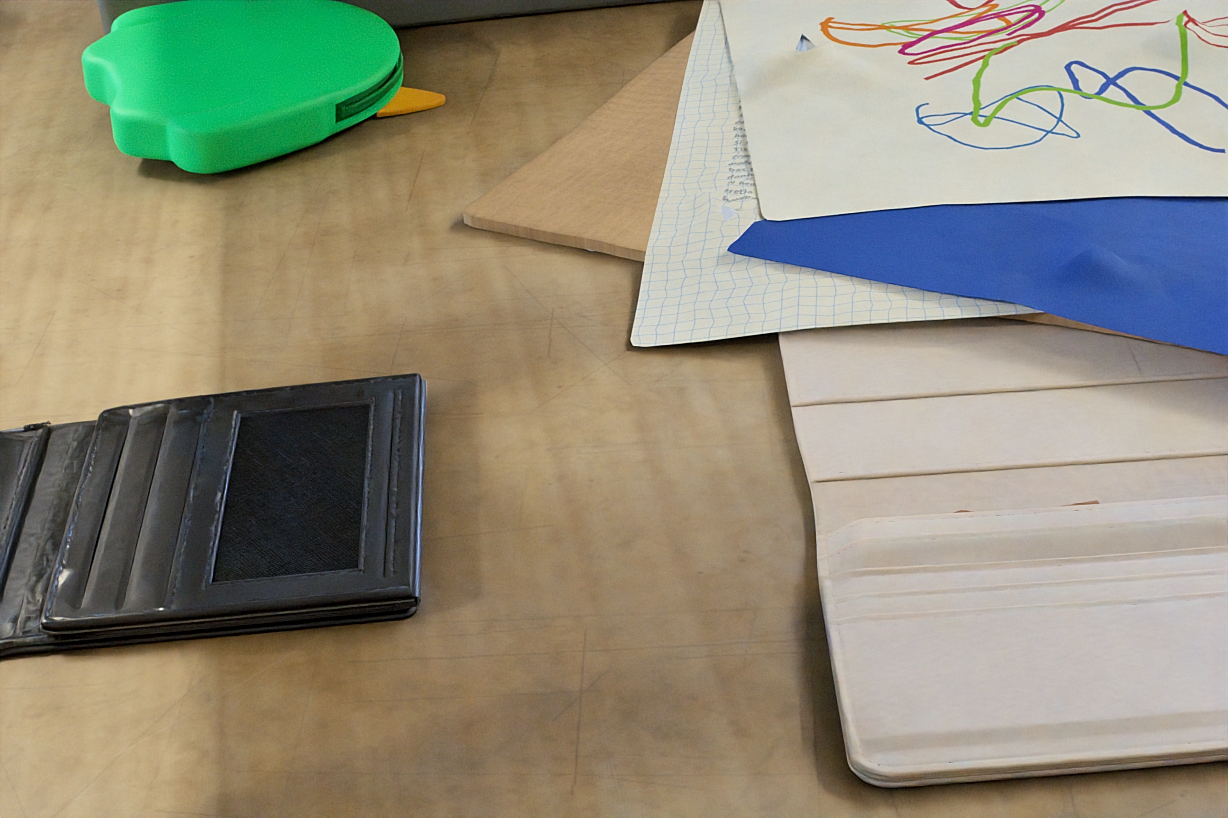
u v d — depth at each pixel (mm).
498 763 399
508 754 401
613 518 471
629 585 448
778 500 474
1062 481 469
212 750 406
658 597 444
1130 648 407
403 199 632
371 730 410
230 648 436
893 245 561
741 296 550
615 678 420
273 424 504
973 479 472
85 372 548
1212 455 474
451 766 399
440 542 467
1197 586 424
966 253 552
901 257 553
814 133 633
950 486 470
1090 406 495
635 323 549
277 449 493
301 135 663
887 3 721
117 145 662
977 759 384
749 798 386
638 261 585
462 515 476
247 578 446
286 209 632
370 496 471
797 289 546
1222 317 509
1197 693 393
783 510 470
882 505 465
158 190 653
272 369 542
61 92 742
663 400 516
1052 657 406
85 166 676
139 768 402
